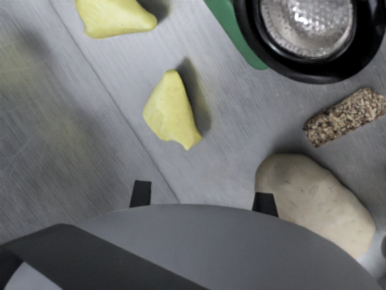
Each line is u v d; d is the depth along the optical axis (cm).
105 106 56.6
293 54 35.1
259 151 48.1
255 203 11.5
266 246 7.4
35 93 50.7
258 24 34.7
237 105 45.9
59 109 52.5
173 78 46.1
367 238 43.0
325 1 34.2
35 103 50.6
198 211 8.1
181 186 60.6
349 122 37.7
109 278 5.8
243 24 35.4
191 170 57.1
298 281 6.9
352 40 31.1
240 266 6.9
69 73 53.7
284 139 45.1
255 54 36.7
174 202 62.6
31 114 50.2
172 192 62.6
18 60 49.7
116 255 6.4
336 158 42.8
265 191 45.4
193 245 7.2
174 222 7.7
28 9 50.9
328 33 34.9
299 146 44.5
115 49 51.3
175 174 59.7
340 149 41.9
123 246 7.3
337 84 37.9
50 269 6.3
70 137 53.1
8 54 49.1
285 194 43.3
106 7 43.2
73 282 5.8
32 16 51.2
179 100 47.4
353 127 37.8
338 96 38.6
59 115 52.4
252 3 33.8
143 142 59.4
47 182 50.8
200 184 57.9
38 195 50.0
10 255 8.5
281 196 43.8
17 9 50.1
